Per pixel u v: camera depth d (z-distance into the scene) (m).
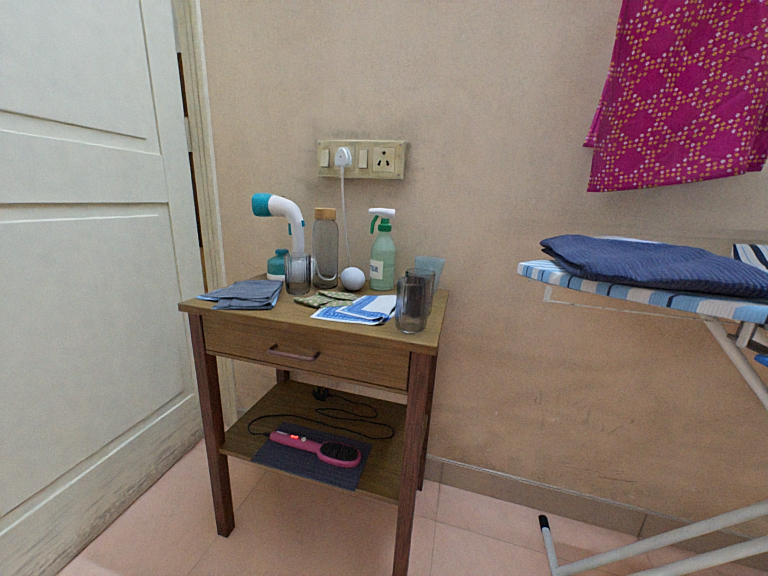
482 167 0.810
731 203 0.697
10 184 0.625
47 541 0.757
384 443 0.854
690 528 0.704
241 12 0.869
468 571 0.843
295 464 0.769
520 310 0.880
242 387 1.246
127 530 0.898
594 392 0.885
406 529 0.699
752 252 0.620
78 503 0.816
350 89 0.846
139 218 0.891
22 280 0.661
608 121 0.646
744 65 0.544
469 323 0.929
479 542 0.916
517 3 0.704
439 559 0.867
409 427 0.625
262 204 0.851
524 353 0.909
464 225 0.860
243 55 0.899
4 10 0.592
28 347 0.683
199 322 0.701
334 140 0.868
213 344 0.710
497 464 1.029
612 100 0.634
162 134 0.927
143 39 0.852
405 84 0.807
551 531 0.958
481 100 0.772
